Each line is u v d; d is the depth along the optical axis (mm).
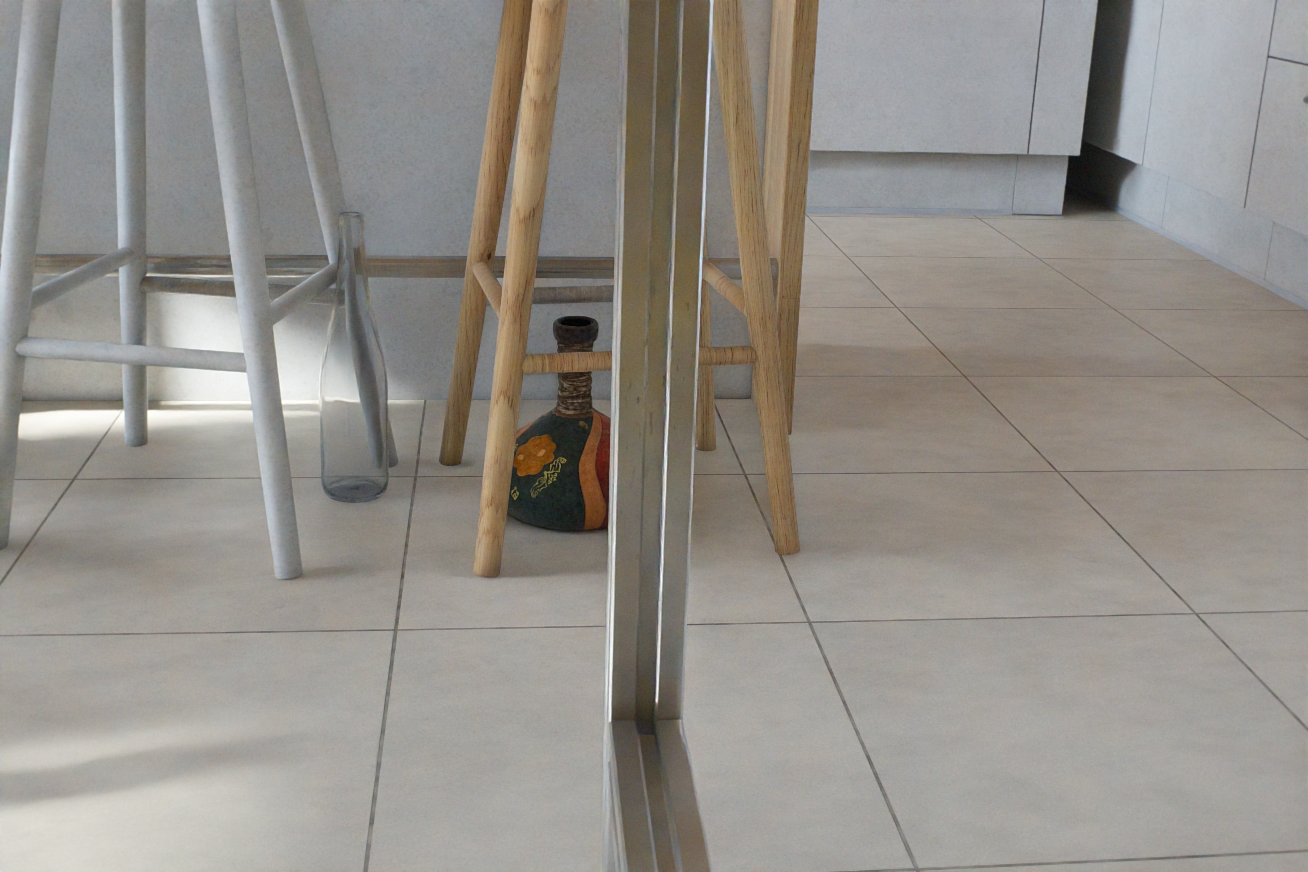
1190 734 1286
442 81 1930
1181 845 1130
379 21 1896
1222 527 1730
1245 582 1587
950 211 3459
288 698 1295
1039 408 2125
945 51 3271
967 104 3316
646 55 731
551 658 1381
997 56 3287
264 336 1471
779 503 1601
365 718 1269
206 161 1932
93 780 1164
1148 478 1874
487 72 1932
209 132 1920
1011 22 3265
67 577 1505
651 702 863
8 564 1528
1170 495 1821
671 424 796
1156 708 1327
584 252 2025
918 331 2492
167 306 1989
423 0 1894
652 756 835
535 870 1078
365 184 1963
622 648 838
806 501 1765
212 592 1485
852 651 1413
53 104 1887
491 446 1514
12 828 1100
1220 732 1291
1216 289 2852
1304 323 2632
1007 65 3296
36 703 1271
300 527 1644
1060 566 1612
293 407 2023
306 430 1939
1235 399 2197
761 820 1146
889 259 2996
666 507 812
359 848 1095
